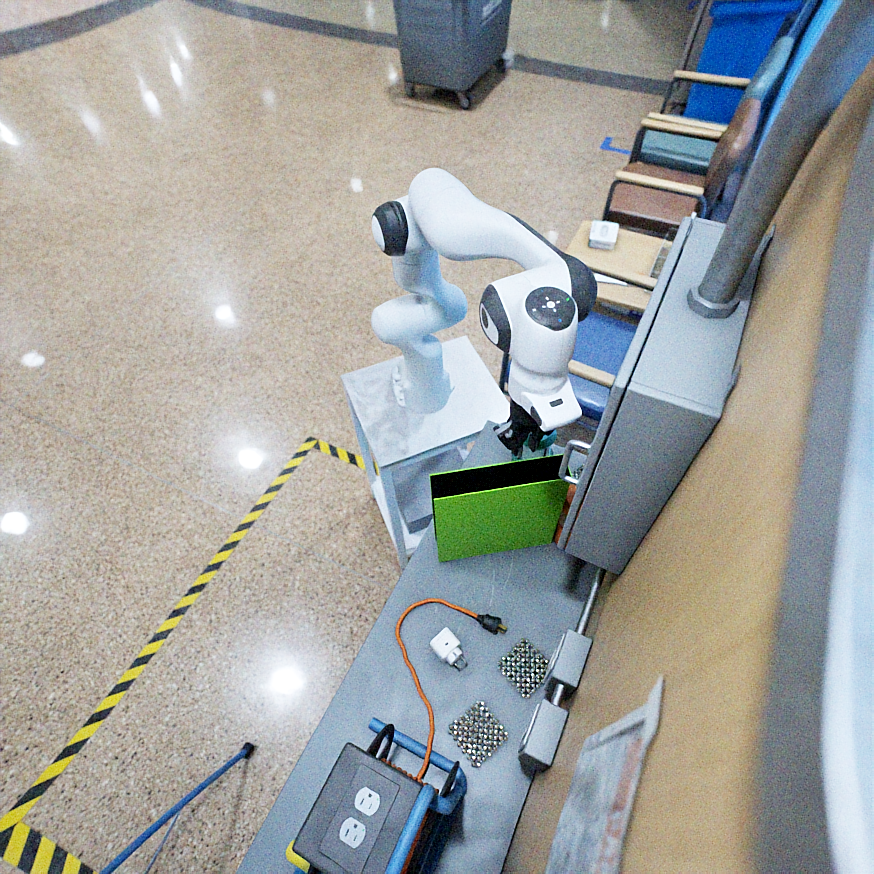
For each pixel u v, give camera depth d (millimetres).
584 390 2116
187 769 1826
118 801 1789
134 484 2468
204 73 4908
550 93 4528
